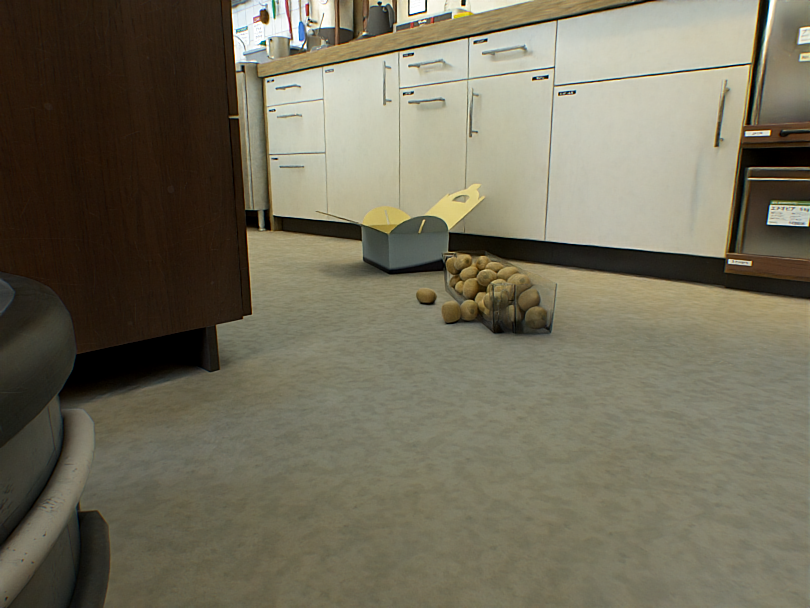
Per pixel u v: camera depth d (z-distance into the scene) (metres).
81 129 0.751
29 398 0.243
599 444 0.698
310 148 2.746
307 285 1.657
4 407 0.224
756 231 1.508
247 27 3.721
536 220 1.957
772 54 1.417
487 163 2.057
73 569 0.322
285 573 0.476
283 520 0.548
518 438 0.714
